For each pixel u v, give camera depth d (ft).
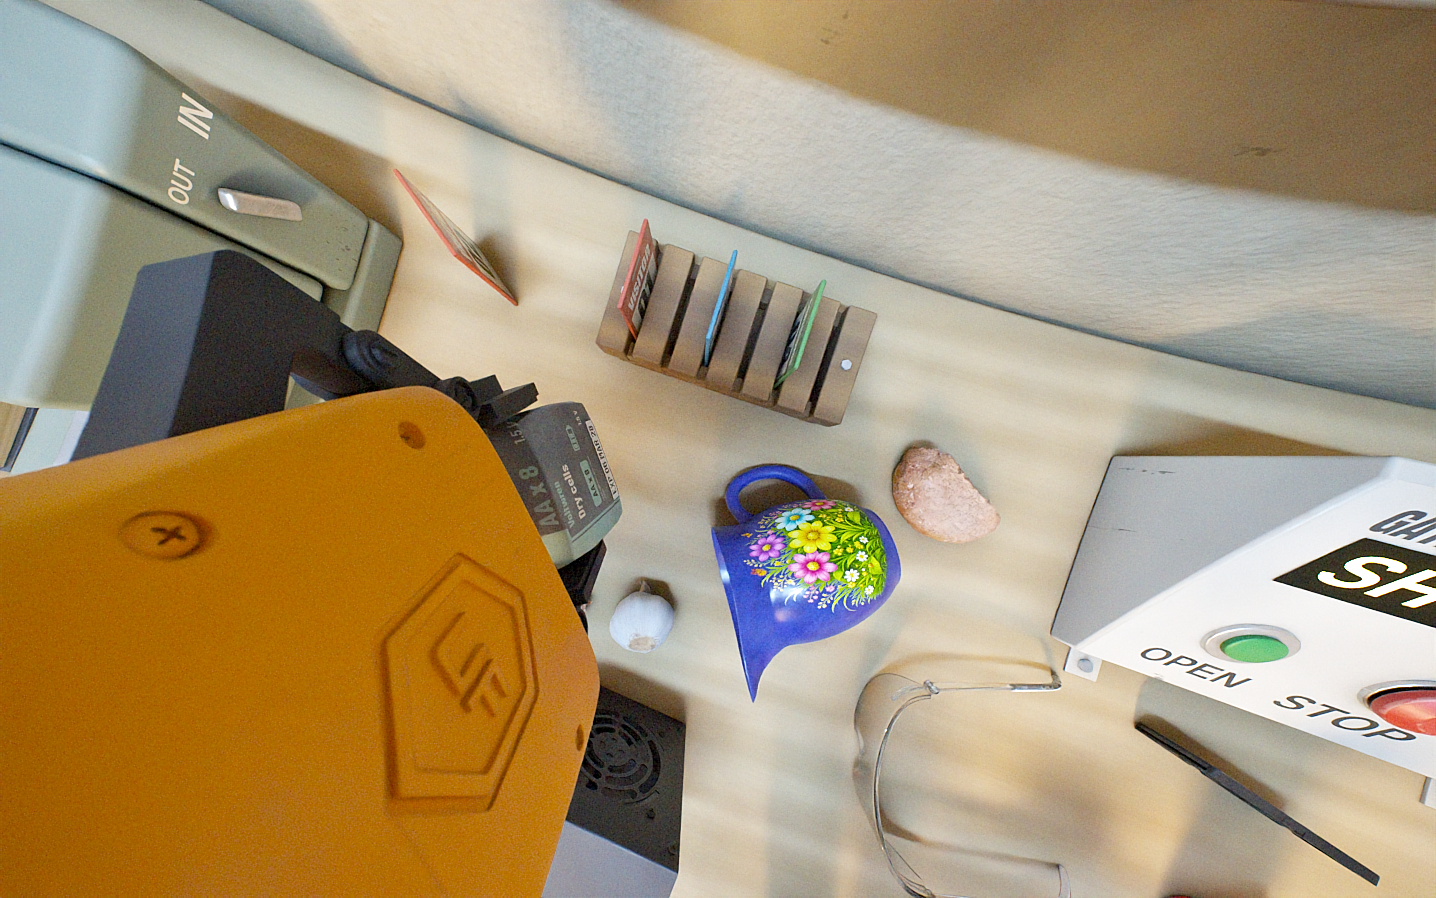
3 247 0.712
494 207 1.203
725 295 0.950
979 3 0.607
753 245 1.212
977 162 0.818
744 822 1.235
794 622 0.913
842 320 1.108
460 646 0.255
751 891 1.237
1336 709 1.109
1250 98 0.651
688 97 0.876
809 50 0.717
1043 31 0.619
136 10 1.190
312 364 0.318
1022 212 0.901
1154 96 0.664
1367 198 0.758
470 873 0.228
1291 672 1.076
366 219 1.084
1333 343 1.090
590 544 0.558
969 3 0.610
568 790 0.328
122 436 0.226
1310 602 0.972
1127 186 0.798
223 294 0.264
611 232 1.207
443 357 1.207
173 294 0.260
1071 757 1.242
